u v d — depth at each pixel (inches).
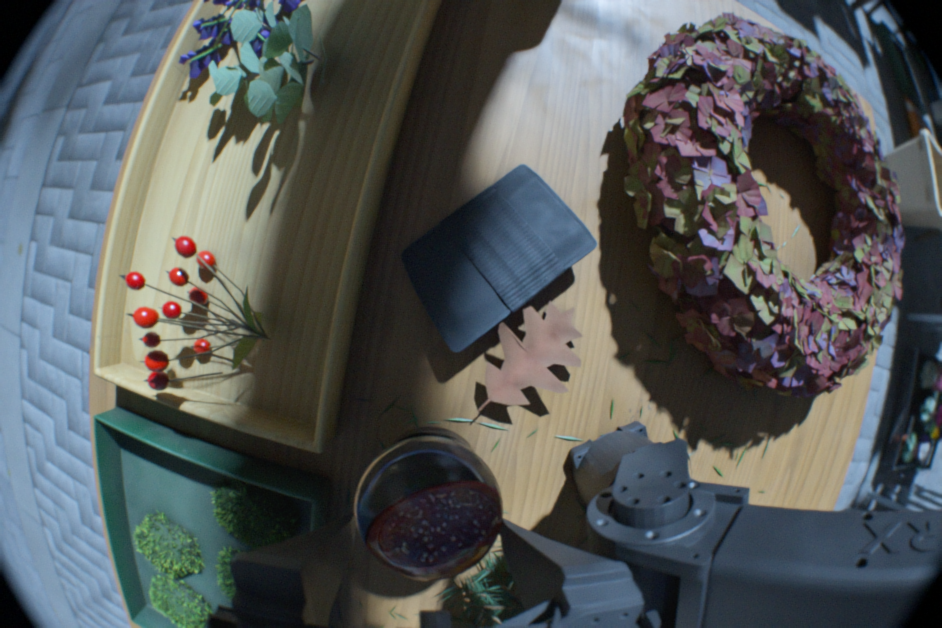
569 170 10.15
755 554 4.38
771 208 10.64
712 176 7.80
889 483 49.72
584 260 10.30
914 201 38.02
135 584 9.41
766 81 8.01
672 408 10.71
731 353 8.90
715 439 10.84
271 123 9.32
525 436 10.46
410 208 9.95
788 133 10.57
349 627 10.48
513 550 7.15
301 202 9.52
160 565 9.09
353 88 9.42
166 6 36.25
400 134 9.81
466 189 10.01
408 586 10.51
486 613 9.62
